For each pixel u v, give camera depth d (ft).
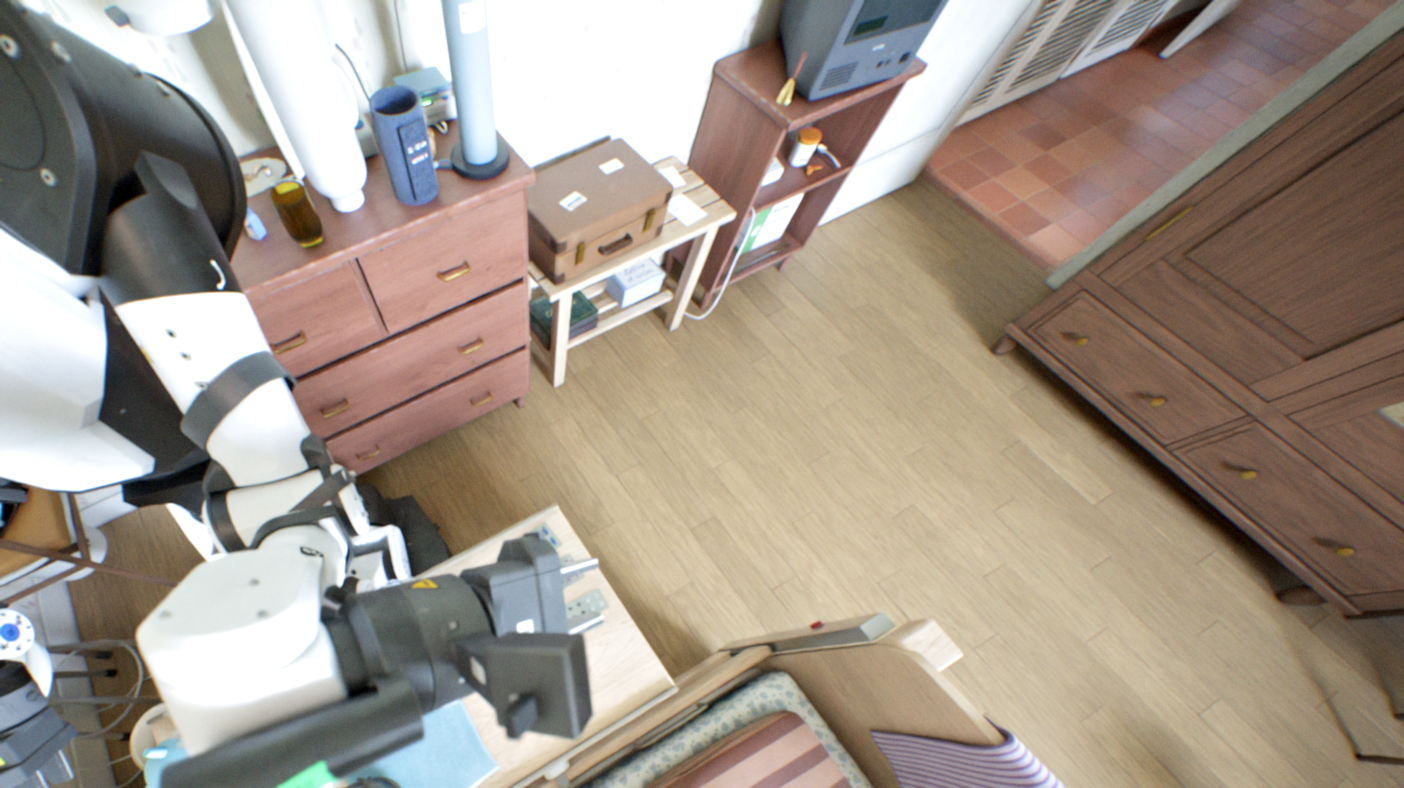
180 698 0.506
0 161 0.708
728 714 2.733
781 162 4.912
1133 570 4.716
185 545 5.060
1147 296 4.301
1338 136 3.211
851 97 3.913
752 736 2.455
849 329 5.802
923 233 6.304
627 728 2.945
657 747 2.835
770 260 5.704
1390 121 3.047
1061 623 4.560
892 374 5.566
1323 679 4.335
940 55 4.749
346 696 0.632
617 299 5.399
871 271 6.105
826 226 6.391
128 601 4.866
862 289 6.008
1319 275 3.522
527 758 1.992
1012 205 6.443
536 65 3.467
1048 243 6.191
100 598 4.884
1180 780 4.092
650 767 2.636
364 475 5.290
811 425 5.363
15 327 0.873
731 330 5.842
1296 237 3.528
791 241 5.799
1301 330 3.701
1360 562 3.989
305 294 2.872
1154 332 4.371
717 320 5.899
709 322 5.892
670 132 4.546
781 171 4.742
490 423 5.477
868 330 5.790
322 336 3.191
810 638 2.581
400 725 0.575
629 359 5.733
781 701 2.718
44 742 1.759
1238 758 4.137
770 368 5.638
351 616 0.670
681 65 4.025
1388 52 2.952
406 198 2.814
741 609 4.682
